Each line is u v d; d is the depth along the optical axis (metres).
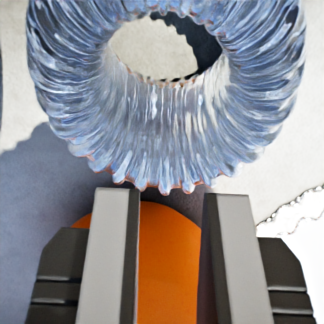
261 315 0.078
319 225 0.235
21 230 0.256
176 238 0.219
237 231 0.092
